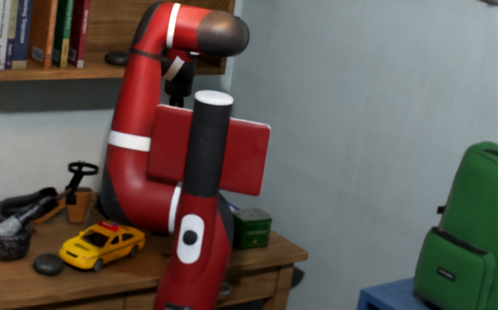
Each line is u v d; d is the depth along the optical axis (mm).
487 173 2241
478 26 2518
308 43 3028
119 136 2305
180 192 2267
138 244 2666
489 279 2161
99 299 2512
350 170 2884
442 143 2611
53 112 2966
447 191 2596
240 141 2201
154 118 2235
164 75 2761
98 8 2963
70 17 2706
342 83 2912
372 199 2813
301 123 3053
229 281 2759
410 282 2451
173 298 2208
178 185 2281
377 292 2368
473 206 2261
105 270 2562
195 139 2168
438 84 2623
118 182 2288
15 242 2499
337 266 2923
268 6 3177
